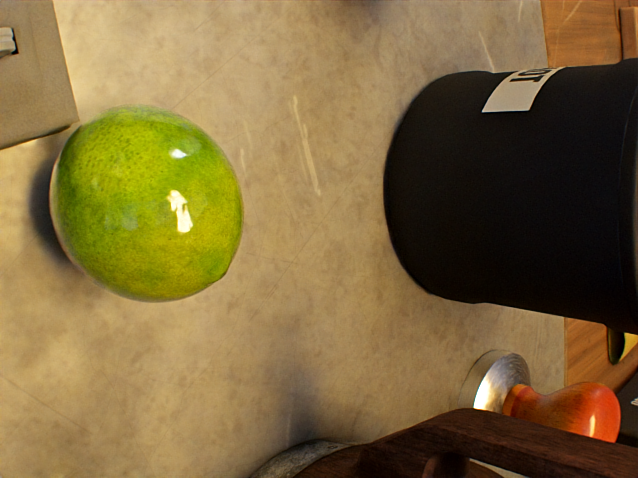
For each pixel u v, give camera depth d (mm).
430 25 302
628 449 162
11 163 185
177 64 219
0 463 187
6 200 185
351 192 277
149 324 221
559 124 228
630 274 207
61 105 173
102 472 212
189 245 165
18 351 191
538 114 237
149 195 160
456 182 259
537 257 238
